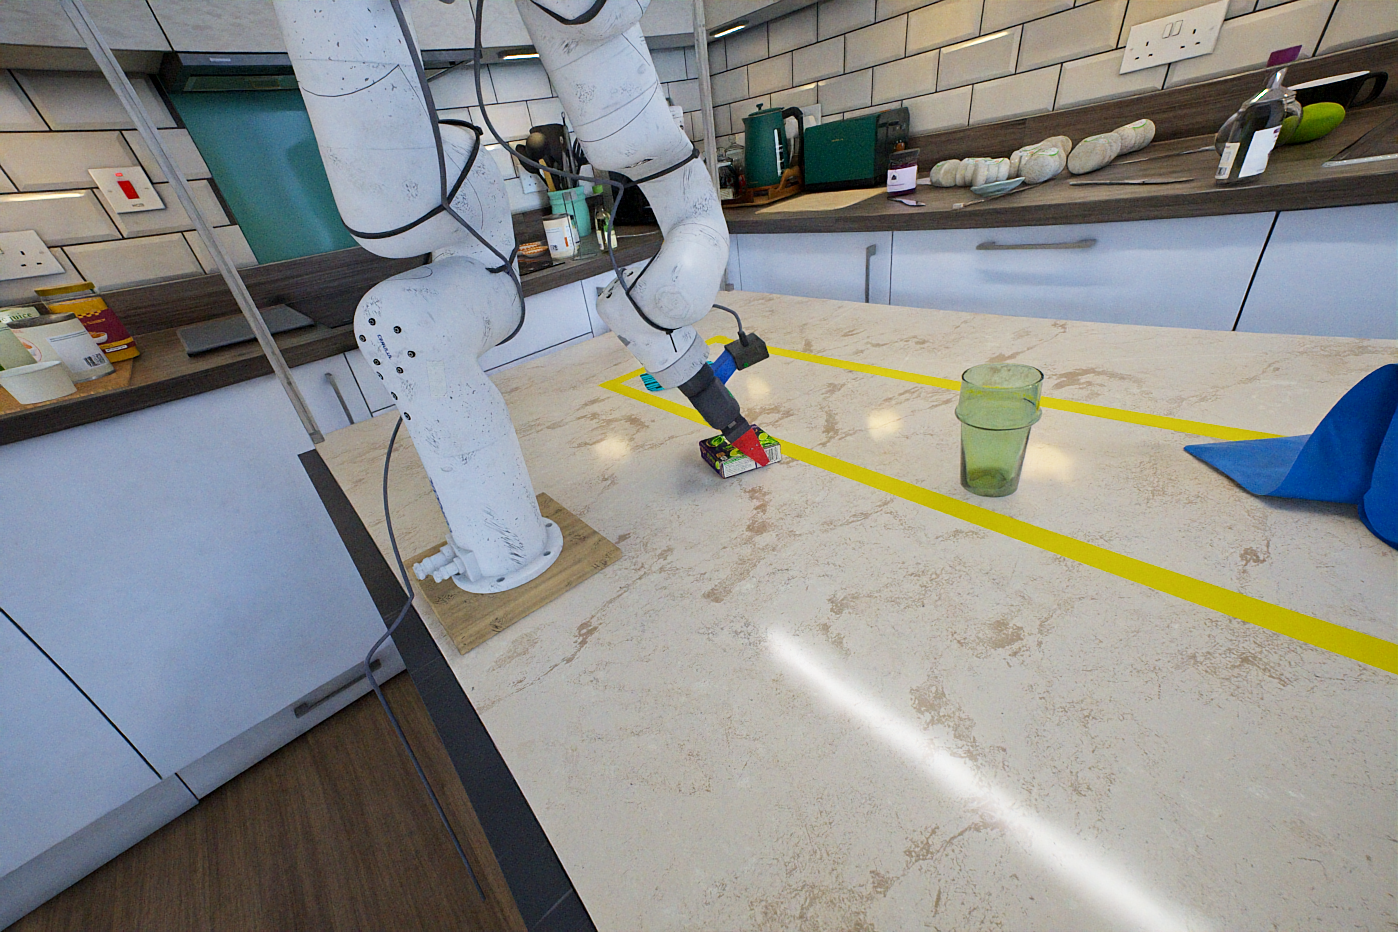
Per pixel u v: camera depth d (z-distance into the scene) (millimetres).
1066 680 435
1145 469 634
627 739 445
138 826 1314
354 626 1405
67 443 1029
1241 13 1339
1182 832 351
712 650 505
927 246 1358
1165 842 347
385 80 417
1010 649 463
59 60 1255
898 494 660
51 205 1370
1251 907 323
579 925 352
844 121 1809
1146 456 653
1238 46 1352
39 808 1153
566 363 1286
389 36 411
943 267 1350
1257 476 589
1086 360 877
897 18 1780
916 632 489
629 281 628
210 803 1365
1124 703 416
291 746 1453
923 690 442
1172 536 545
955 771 390
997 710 422
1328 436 539
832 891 344
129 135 1412
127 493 1089
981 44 1652
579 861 378
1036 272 1220
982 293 1311
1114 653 450
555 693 493
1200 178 1075
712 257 599
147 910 1200
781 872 355
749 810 387
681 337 662
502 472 572
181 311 1522
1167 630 462
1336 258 951
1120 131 1413
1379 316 948
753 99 2234
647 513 708
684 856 370
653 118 500
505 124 1898
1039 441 710
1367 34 1251
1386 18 1234
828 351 1086
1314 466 543
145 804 1309
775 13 1950
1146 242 1083
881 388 909
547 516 716
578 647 534
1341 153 997
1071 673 439
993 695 432
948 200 1378
